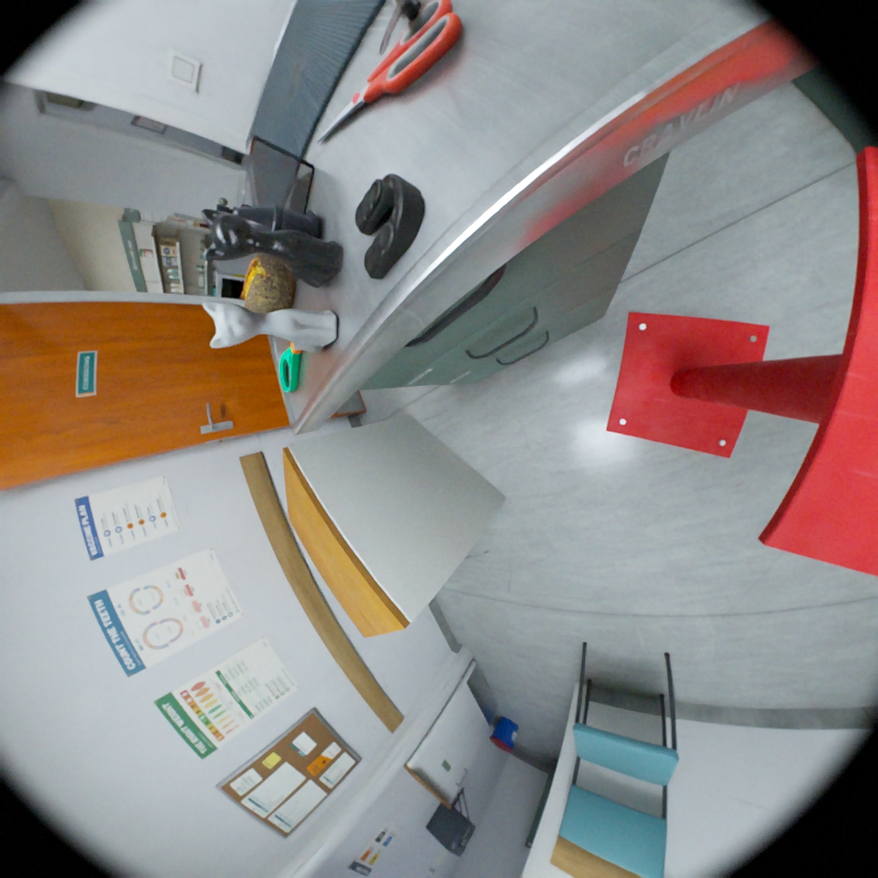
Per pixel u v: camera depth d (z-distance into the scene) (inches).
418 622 56.41
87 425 18.26
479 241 3.67
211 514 33.17
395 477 33.08
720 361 14.97
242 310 5.03
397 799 25.45
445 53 2.07
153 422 26.21
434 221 4.03
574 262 8.46
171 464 30.34
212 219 3.63
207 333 36.60
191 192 36.17
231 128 13.22
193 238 68.04
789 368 4.79
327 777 21.81
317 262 6.05
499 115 2.35
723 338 14.20
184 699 16.97
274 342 13.31
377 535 24.00
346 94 4.30
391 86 2.97
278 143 8.41
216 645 24.77
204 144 44.11
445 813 26.03
